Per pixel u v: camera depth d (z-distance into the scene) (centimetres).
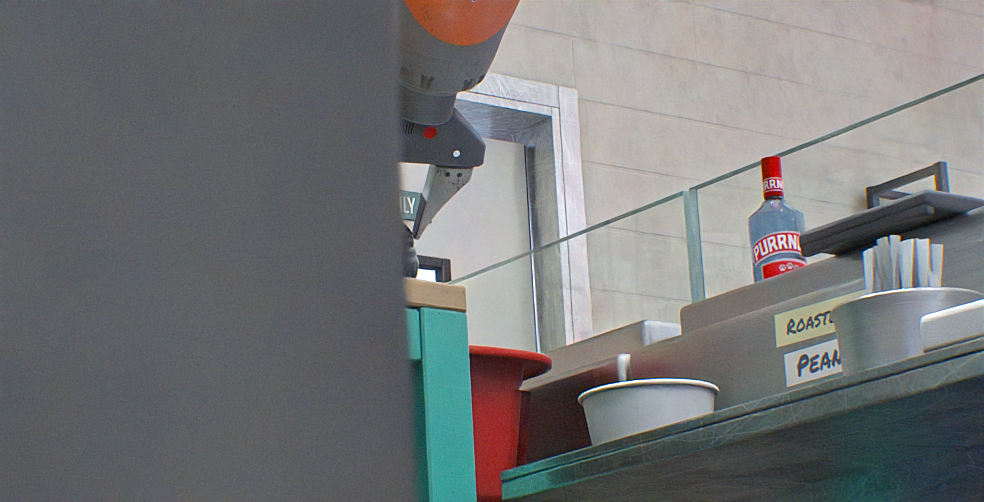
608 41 507.8
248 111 10.1
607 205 496.5
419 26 199.2
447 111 206.8
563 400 153.9
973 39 579.0
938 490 127.0
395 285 10.3
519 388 158.0
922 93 563.2
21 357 9.2
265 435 9.7
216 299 9.8
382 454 10.0
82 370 9.4
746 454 124.3
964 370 108.6
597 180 496.5
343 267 10.1
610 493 134.4
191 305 9.7
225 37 10.1
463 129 209.0
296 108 10.2
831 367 134.7
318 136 10.2
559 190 488.7
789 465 128.3
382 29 10.6
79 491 9.2
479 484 147.9
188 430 9.6
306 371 9.9
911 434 121.1
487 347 147.4
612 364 150.4
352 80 10.4
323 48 10.4
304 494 9.8
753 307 145.0
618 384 134.5
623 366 149.9
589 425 136.9
